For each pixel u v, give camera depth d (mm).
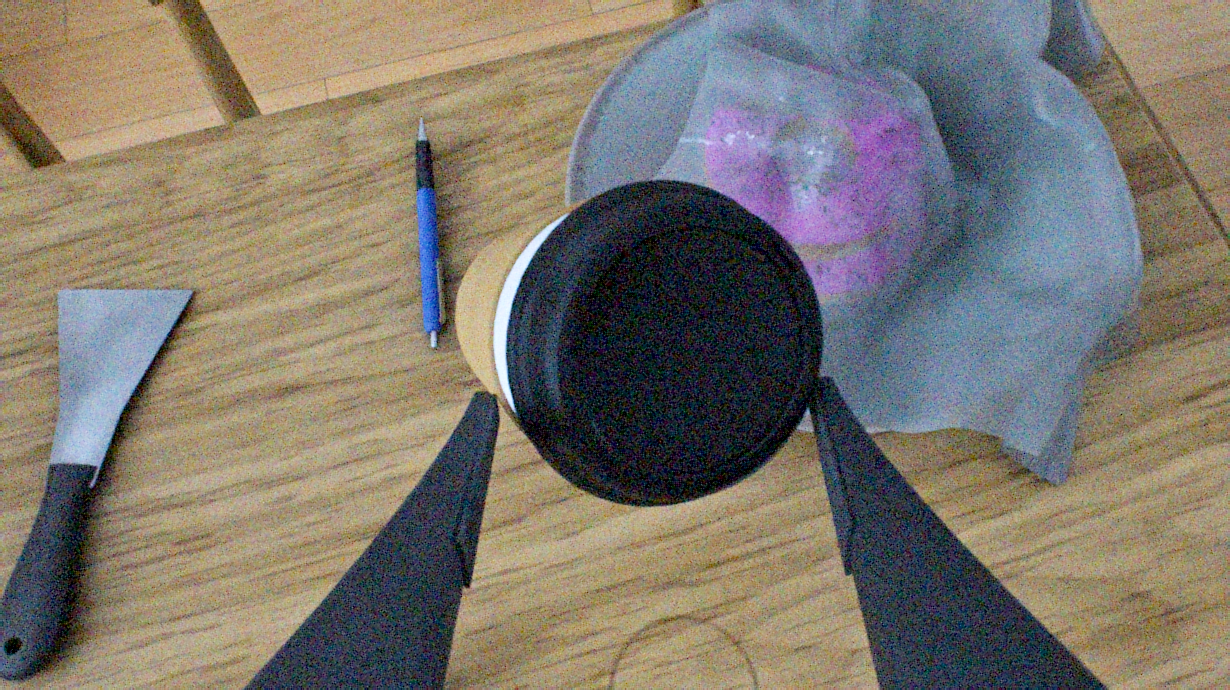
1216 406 480
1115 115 553
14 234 542
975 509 463
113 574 462
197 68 735
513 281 197
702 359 188
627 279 180
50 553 451
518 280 192
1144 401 482
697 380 188
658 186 189
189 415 494
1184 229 522
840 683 432
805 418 434
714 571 454
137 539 469
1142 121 551
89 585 460
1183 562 450
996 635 144
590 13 1567
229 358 507
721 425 192
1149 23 1525
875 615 152
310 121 568
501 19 1567
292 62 1544
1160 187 533
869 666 435
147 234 540
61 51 1567
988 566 451
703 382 189
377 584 161
